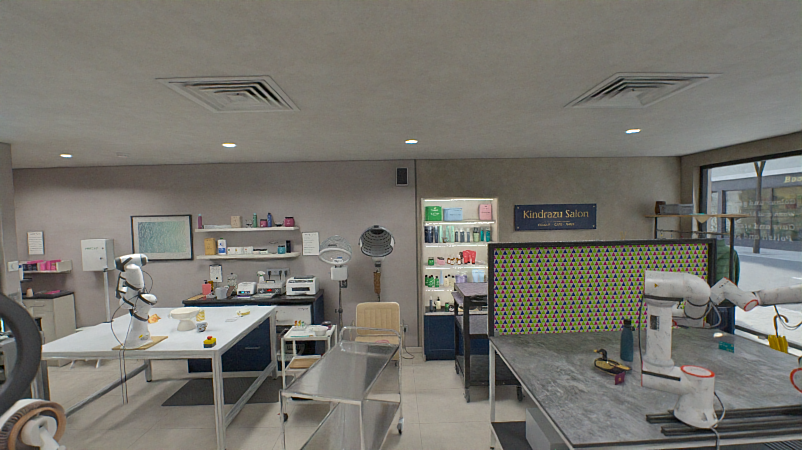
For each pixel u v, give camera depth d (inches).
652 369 59.27
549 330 105.68
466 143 140.17
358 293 180.27
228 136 119.33
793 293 62.80
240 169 175.98
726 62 65.49
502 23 51.64
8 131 103.35
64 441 110.79
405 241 179.43
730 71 69.80
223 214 176.92
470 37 55.70
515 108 94.24
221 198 176.51
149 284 177.91
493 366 104.13
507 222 179.99
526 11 48.56
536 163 178.79
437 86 77.07
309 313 161.64
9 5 43.25
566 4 46.93
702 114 101.67
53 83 68.89
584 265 104.94
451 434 113.35
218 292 159.57
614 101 87.76
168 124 102.13
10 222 119.21
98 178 174.75
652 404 64.76
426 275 176.71
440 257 175.25
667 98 86.92
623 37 56.02
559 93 82.70
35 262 171.12
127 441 111.15
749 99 87.75
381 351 110.11
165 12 46.63
